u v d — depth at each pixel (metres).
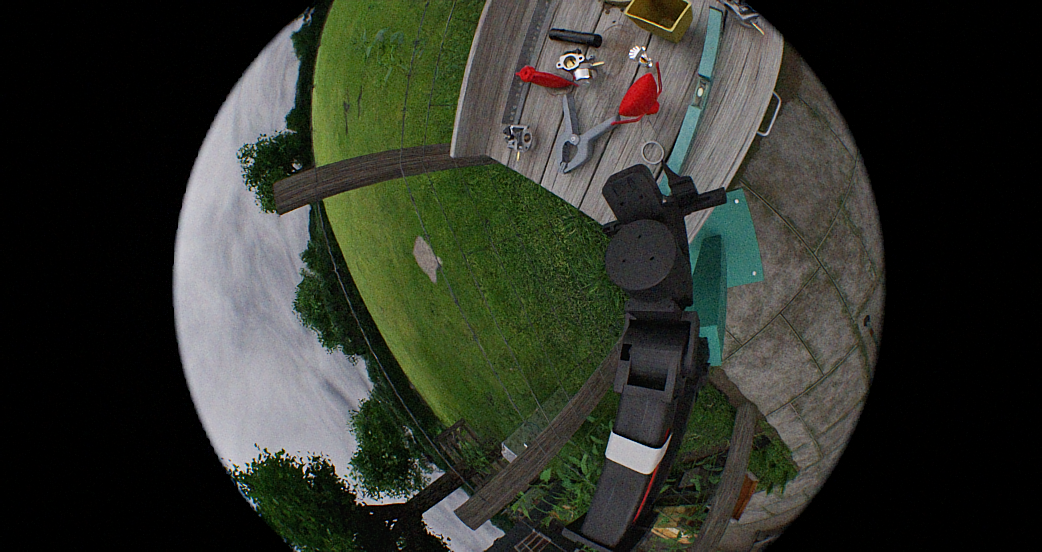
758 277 0.821
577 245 1.475
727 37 0.141
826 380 0.543
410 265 3.847
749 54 0.135
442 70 1.560
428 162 0.750
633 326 0.228
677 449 0.253
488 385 3.624
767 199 0.676
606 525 0.157
